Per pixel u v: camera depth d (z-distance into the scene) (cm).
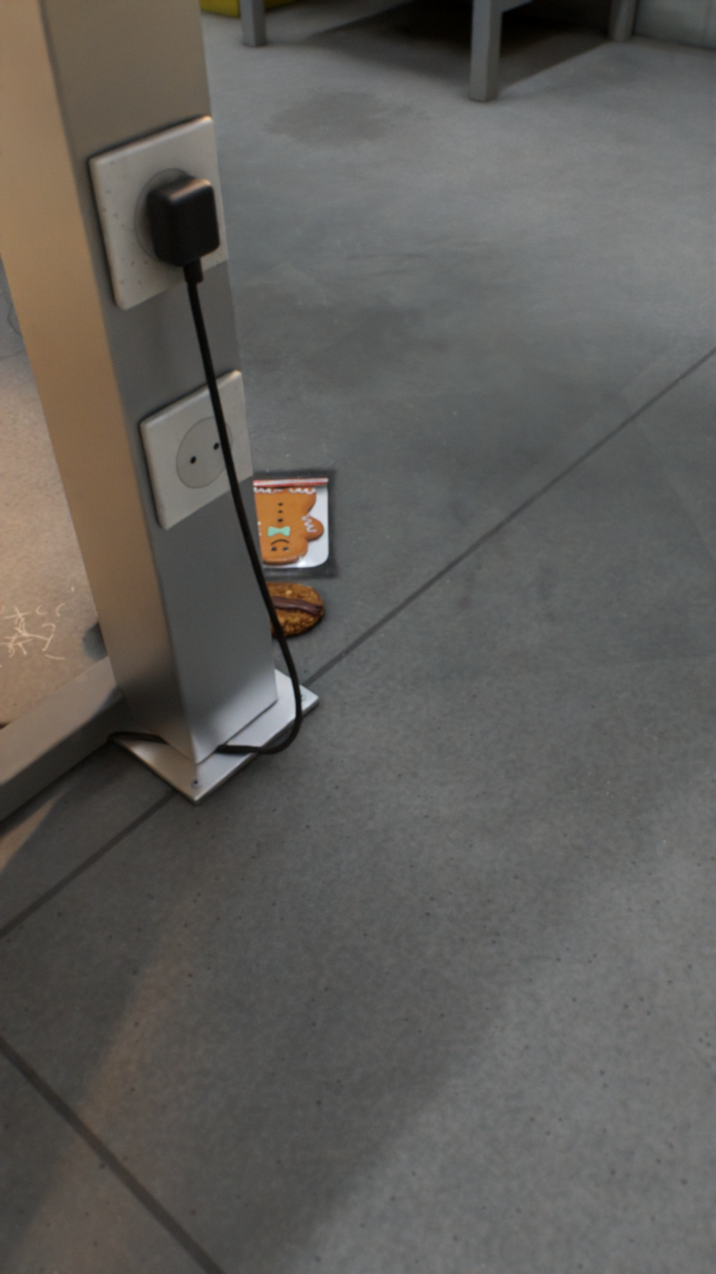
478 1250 62.6
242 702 89.6
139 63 54.8
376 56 233.7
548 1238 63.0
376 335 142.7
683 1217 63.6
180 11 55.2
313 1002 74.2
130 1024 73.4
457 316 145.9
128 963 76.7
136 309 62.0
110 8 52.2
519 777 88.0
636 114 202.5
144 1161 66.8
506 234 164.8
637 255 158.3
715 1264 61.7
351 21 254.7
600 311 145.9
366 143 195.0
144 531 71.7
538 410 128.3
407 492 117.0
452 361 137.2
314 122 203.9
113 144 55.8
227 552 78.8
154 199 56.9
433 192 177.5
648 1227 63.3
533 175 181.8
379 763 89.5
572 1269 61.8
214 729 88.2
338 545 110.6
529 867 81.7
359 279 154.9
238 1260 62.6
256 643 87.2
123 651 85.9
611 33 237.5
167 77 56.4
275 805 86.6
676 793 86.4
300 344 141.5
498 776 88.2
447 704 94.1
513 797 86.6
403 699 94.7
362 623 102.0
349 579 106.7
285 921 78.9
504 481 118.0
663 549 108.8
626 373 133.9
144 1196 65.3
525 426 125.7
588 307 146.9
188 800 87.2
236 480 70.4
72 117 53.3
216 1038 72.5
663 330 141.6
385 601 104.2
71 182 55.5
